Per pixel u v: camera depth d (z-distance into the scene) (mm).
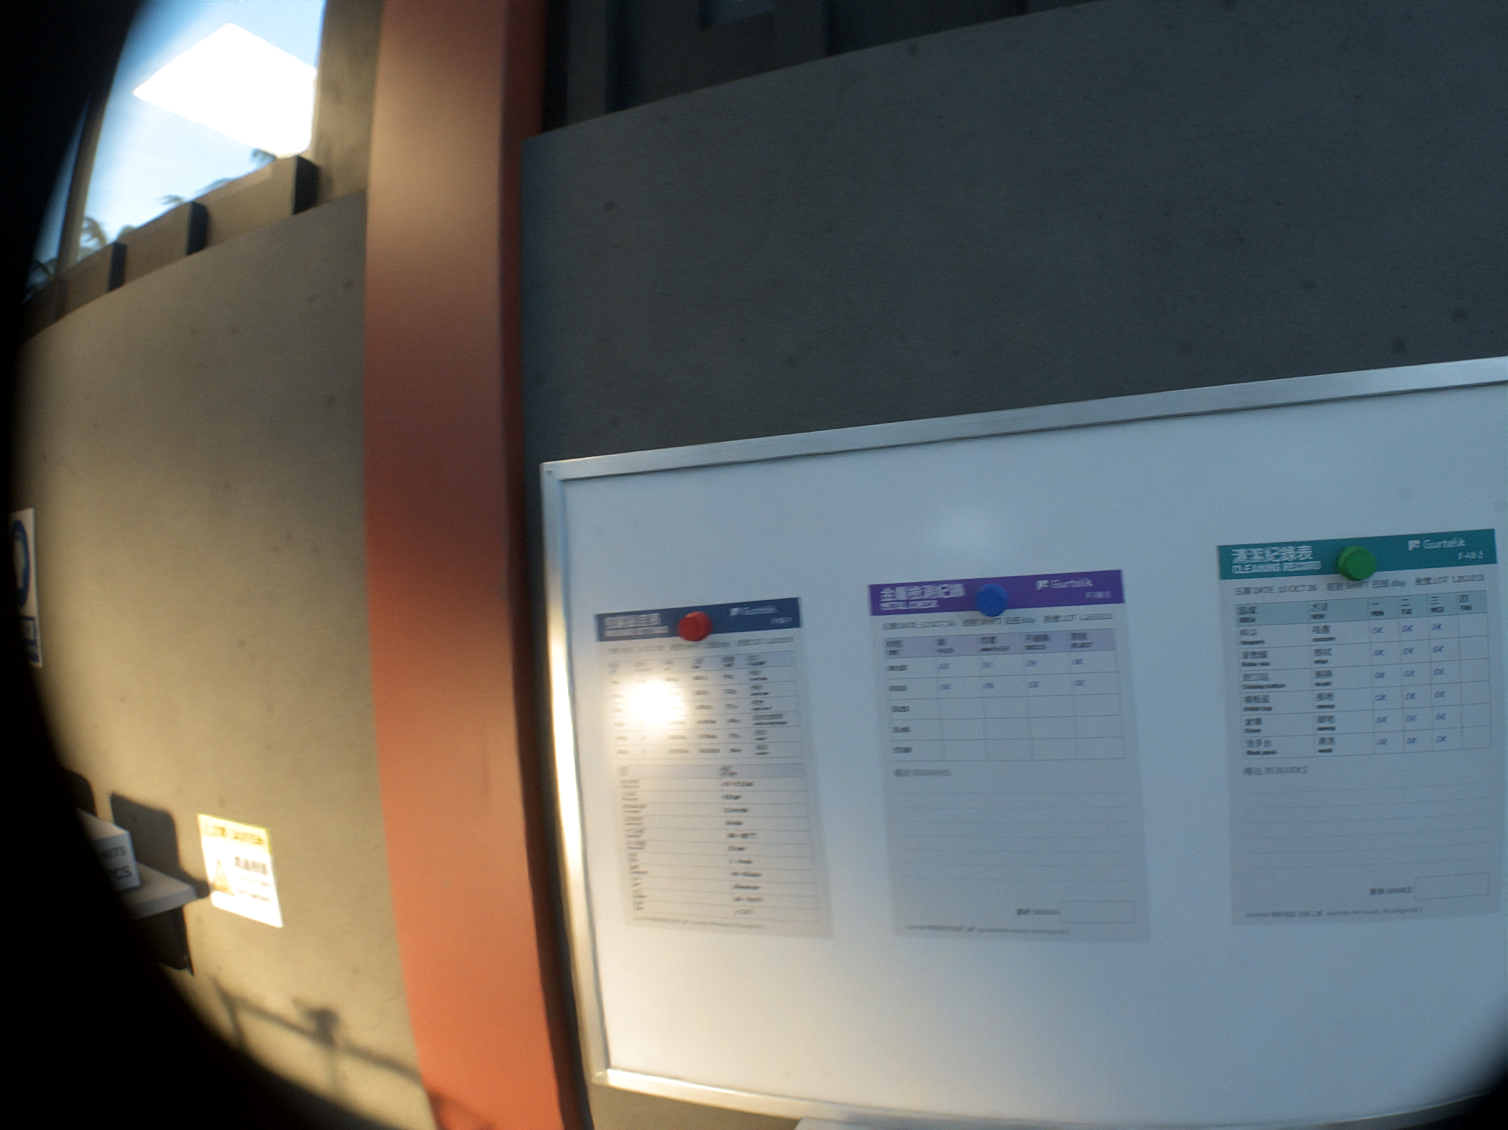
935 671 628
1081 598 602
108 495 972
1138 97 632
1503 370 527
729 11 809
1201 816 568
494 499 737
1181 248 616
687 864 673
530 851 709
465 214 772
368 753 801
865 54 699
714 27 789
